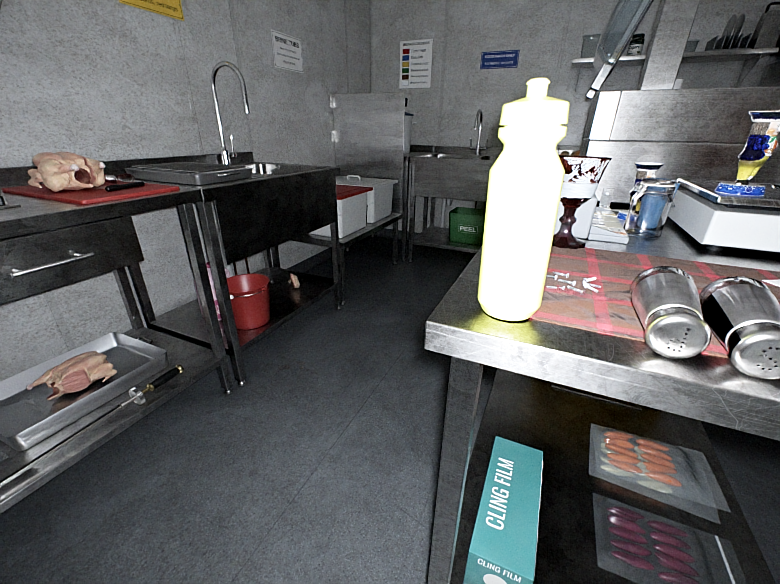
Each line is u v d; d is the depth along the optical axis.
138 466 1.255
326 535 1.051
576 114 2.799
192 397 1.577
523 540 0.737
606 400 1.299
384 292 2.613
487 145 3.150
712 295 0.376
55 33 1.302
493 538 0.740
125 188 1.147
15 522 1.074
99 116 1.471
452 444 0.483
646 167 0.828
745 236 0.630
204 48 1.824
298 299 2.037
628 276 0.540
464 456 0.482
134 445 1.337
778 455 1.333
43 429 1.098
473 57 2.939
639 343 0.372
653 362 0.341
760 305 0.333
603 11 2.508
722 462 1.302
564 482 0.998
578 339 0.377
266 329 1.731
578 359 0.351
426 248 3.587
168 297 1.901
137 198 1.068
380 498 1.158
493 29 2.810
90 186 1.080
